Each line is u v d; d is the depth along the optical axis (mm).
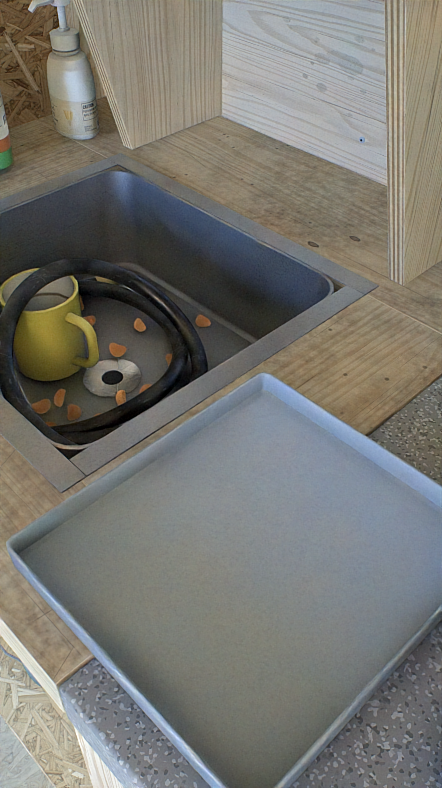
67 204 864
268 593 457
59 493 520
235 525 494
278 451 544
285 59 876
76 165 891
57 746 1161
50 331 752
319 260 734
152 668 421
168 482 522
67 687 417
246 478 524
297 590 458
